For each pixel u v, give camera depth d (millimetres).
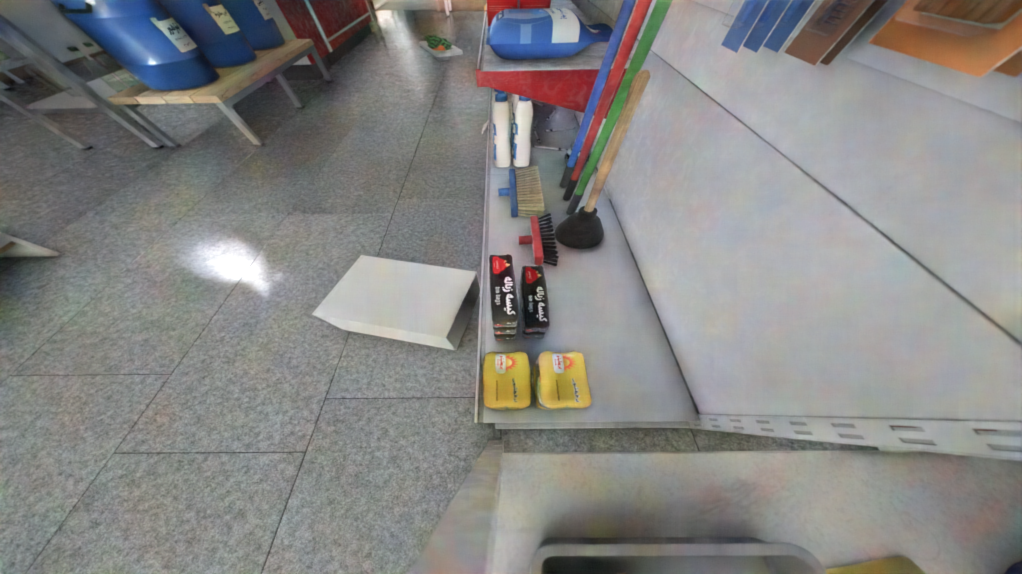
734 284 406
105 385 666
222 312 789
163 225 1031
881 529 336
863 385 261
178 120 1616
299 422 609
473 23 3149
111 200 1134
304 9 1859
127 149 1405
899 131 234
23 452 581
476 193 1126
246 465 561
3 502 530
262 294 827
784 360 335
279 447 580
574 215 703
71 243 978
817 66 294
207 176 1235
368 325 624
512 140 991
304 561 474
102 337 746
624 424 511
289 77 2031
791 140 322
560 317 611
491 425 599
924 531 334
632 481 369
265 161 1310
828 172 286
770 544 289
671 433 585
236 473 553
